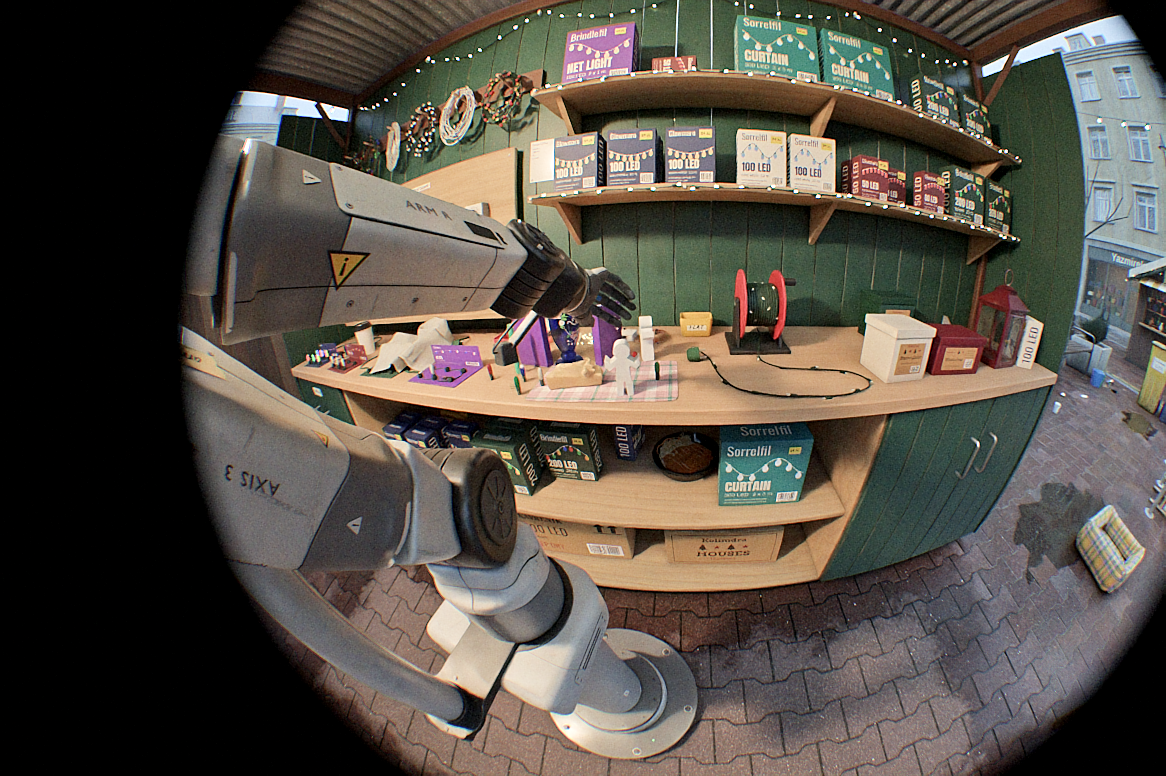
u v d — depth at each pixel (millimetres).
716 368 723
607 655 338
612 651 389
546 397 567
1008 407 614
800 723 394
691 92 699
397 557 96
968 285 1023
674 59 649
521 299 244
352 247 65
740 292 811
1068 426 1391
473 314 841
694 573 894
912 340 601
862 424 711
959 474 658
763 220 943
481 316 844
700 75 601
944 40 629
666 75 597
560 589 276
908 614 682
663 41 719
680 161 700
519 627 199
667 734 367
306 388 544
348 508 66
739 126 838
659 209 923
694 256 977
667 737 357
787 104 746
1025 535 771
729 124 835
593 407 547
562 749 262
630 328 1025
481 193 827
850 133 839
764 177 729
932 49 672
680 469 904
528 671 172
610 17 671
